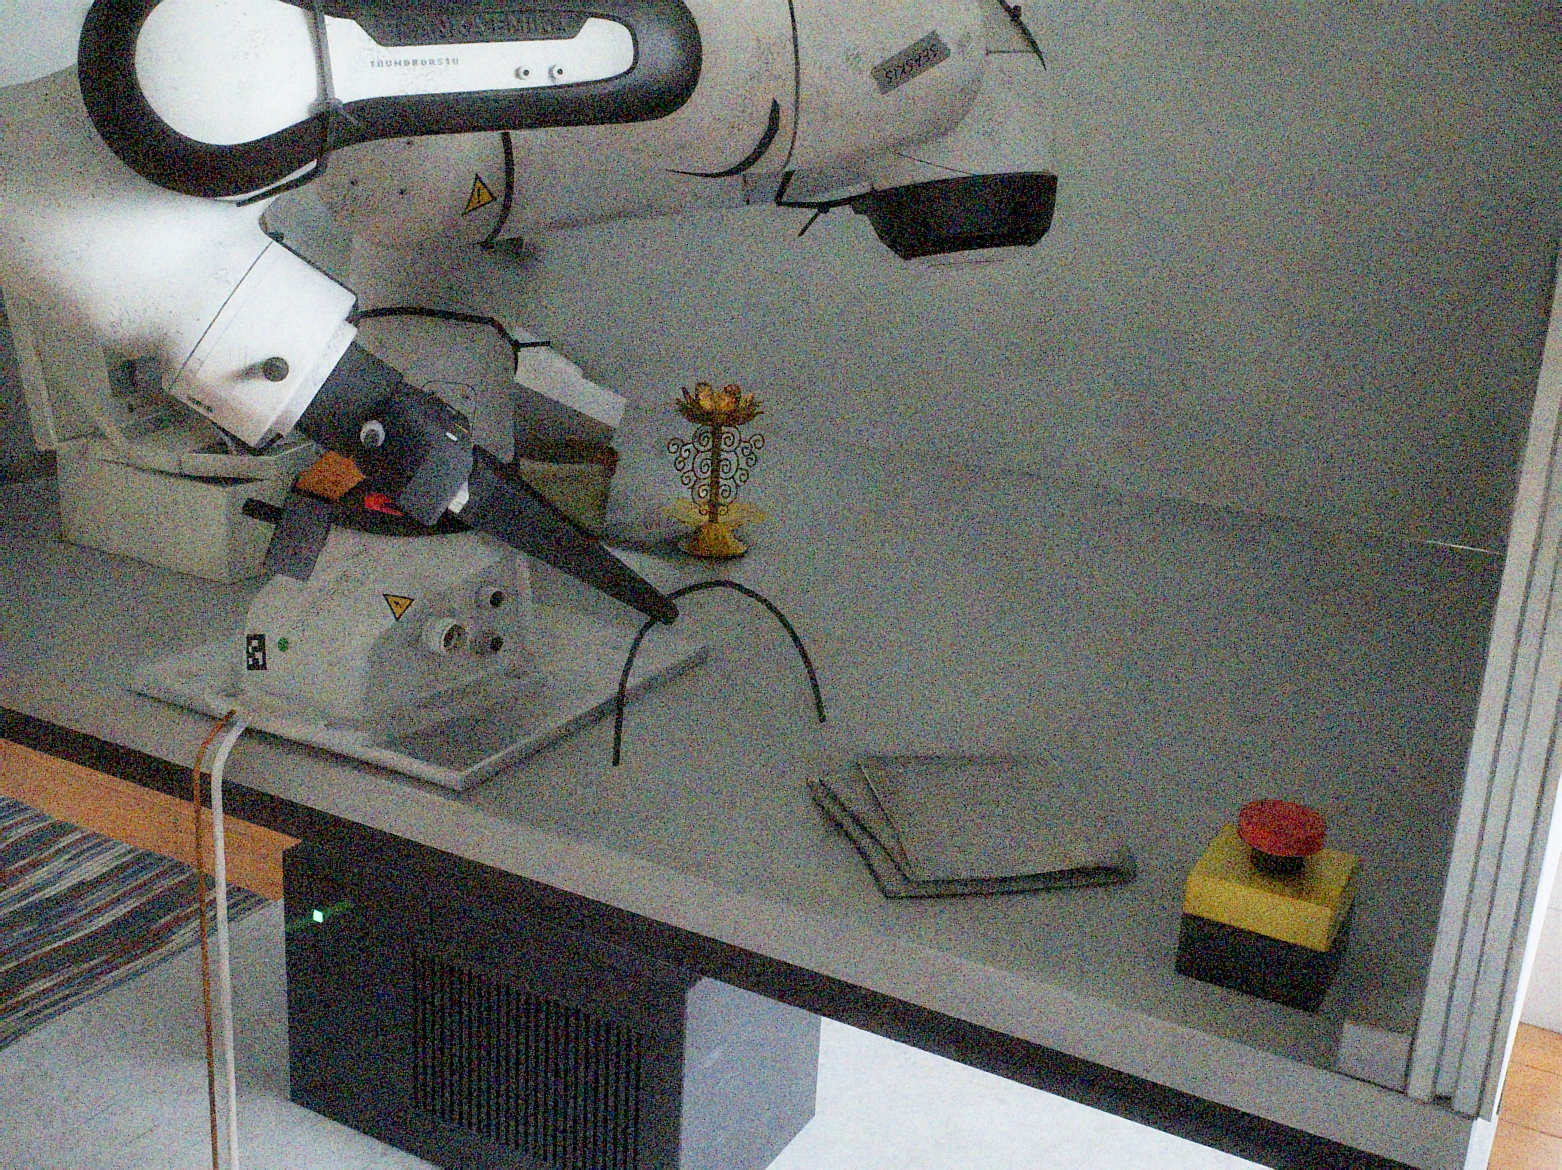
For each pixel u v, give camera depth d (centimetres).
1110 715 114.8
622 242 198.6
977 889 88.9
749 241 190.5
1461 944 70.8
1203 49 162.2
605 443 147.2
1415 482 162.0
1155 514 167.2
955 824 92.4
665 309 197.9
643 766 102.8
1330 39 156.6
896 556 148.6
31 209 75.2
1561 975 224.2
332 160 93.8
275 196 82.0
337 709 102.3
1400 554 157.6
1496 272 154.4
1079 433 177.0
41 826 259.4
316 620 102.5
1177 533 160.7
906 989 84.6
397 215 94.6
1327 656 128.8
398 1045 150.9
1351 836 98.4
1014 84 91.7
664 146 80.4
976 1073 170.2
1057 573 146.1
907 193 93.3
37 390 137.5
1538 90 149.4
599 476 140.8
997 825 92.7
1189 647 129.1
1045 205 94.4
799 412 192.4
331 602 103.0
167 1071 163.6
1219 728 113.5
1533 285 153.2
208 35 67.6
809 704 113.9
